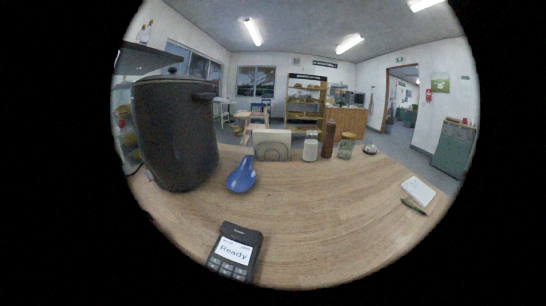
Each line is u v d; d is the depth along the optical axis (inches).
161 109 4.48
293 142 103.64
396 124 177.28
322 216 6.77
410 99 226.63
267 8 65.50
